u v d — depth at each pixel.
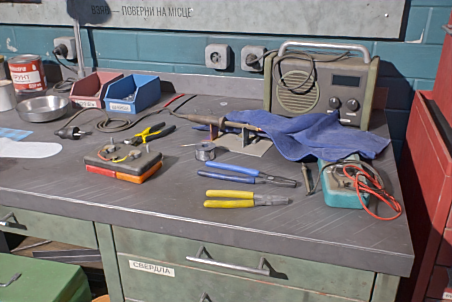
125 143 0.993
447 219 0.801
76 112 1.232
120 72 1.426
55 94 1.396
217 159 0.939
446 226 0.806
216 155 0.958
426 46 1.128
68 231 0.911
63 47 1.391
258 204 0.756
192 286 0.877
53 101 1.244
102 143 1.025
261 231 0.695
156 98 1.324
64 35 1.435
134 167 0.825
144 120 1.167
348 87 1.045
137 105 1.214
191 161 0.931
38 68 1.383
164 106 1.259
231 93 1.344
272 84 1.121
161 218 0.747
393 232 0.687
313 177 0.859
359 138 0.978
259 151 0.971
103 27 1.381
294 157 0.914
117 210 0.769
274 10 1.166
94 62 1.452
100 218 0.792
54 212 0.821
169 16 1.261
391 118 1.242
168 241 0.837
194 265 0.847
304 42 1.084
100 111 1.238
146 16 1.282
